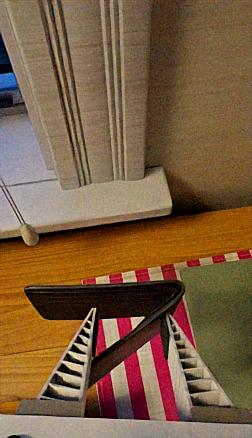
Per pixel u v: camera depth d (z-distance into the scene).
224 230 0.614
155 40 0.367
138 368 0.517
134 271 0.581
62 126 0.419
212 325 0.537
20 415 0.146
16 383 0.515
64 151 0.456
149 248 0.602
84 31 0.328
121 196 0.521
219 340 0.527
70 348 0.215
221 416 0.160
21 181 0.537
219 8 0.348
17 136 0.590
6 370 0.523
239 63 0.407
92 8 0.312
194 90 0.431
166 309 0.255
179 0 0.336
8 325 0.551
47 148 0.503
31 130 0.595
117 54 0.352
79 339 0.229
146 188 0.527
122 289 0.269
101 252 0.601
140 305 0.304
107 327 0.543
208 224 0.620
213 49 0.387
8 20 0.329
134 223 0.624
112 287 0.262
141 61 0.360
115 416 0.490
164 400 0.498
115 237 0.613
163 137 0.494
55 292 0.269
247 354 0.518
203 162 0.557
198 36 0.371
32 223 0.506
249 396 0.494
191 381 0.189
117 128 0.441
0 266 0.594
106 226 0.685
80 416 0.158
